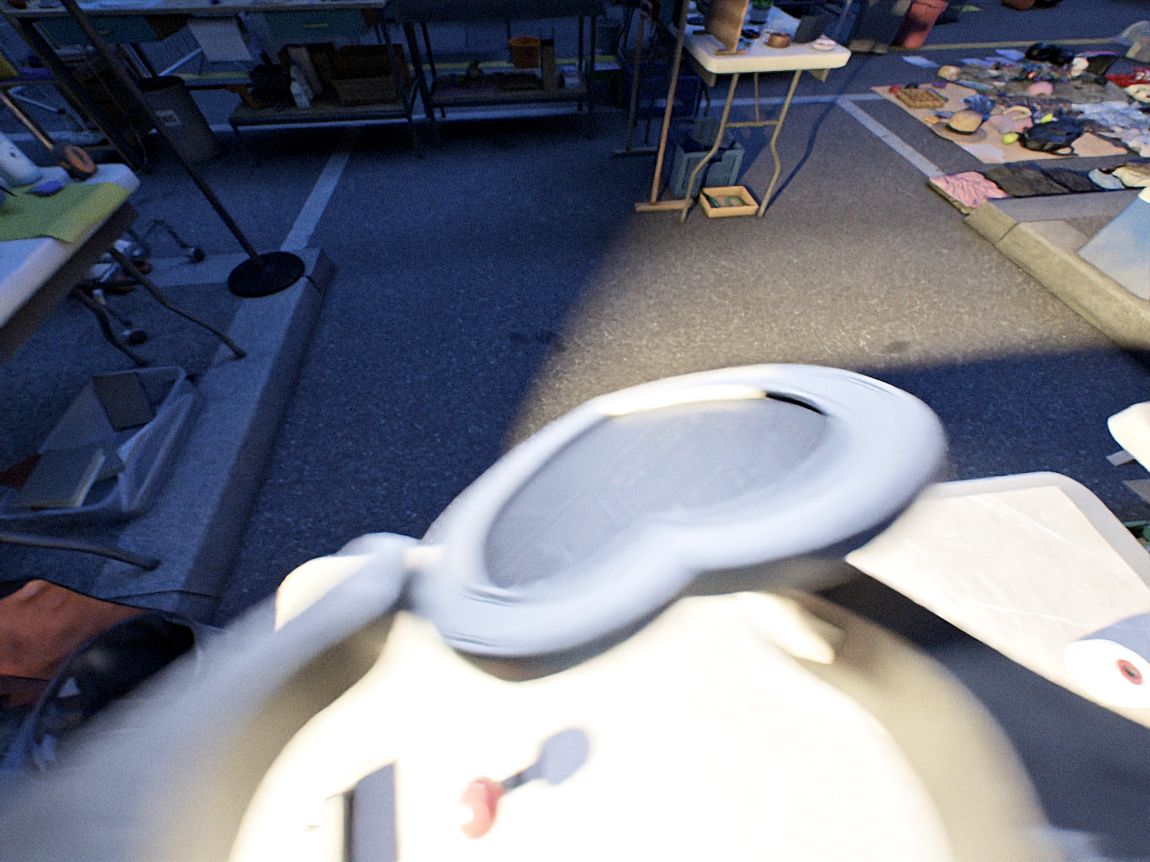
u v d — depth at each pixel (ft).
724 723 1.234
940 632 0.223
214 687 0.217
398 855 1.078
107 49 3.768
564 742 1.209
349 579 0.289
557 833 1.099
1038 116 9.675
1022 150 8.852
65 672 2.453
